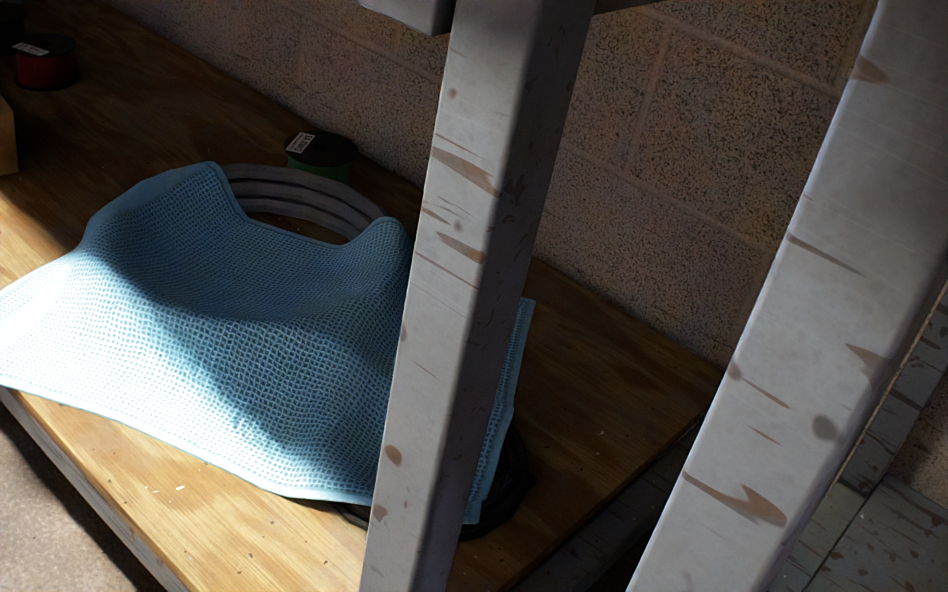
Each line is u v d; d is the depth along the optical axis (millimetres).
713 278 1091
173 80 1465
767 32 940
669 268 1128
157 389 879
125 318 900
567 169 1179
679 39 1011
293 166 1214
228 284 1031
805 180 970
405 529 476
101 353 899
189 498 782
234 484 804
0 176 1145
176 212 1083
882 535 887
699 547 279
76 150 1231
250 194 1180
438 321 401
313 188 1161
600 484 885
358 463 829
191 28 1623
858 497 955
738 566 271
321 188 1158
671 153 1069
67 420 828
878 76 196
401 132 1356
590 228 1188
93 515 1005
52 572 932
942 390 944
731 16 960
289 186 1169
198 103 1411
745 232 1041
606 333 1094
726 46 979
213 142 1314
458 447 445
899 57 191
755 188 1013
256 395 881
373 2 360
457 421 429
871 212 208
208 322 885
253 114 1410
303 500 804
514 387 979
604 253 1187
